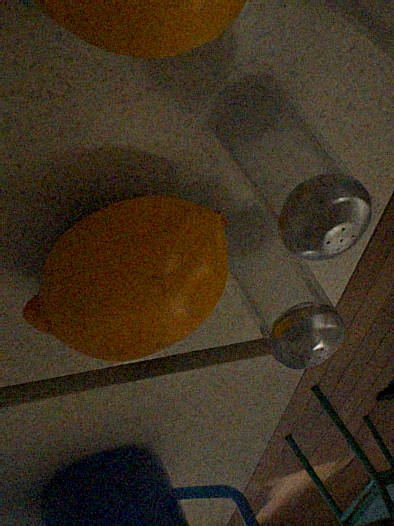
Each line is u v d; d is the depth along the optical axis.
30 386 0.421
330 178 0.246
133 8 0.178
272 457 2.999
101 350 0.290
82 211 0.315
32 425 0.432
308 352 0.308
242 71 0.291
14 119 0.266
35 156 0.283
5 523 0.519
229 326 0.434
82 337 0.286
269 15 0.275
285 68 0.298
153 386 0.453
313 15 0.283
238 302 0.418
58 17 0.191
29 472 0.475
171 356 0.462
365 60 0.312
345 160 0.358
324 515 3.957
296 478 3.315
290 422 2.793
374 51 0.310
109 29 0.187
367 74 0.319
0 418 0.413
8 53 0.245
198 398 0.489
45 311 0.294
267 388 0.518
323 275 0.432
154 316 0.280
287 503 3.543
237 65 0.287
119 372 0.443
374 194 0.390
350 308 2.287
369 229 0.413
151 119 0.291
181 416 0.499
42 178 0.292
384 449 2.925
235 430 0.552
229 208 0.352
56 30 0.246
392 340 2.588
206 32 0.198
